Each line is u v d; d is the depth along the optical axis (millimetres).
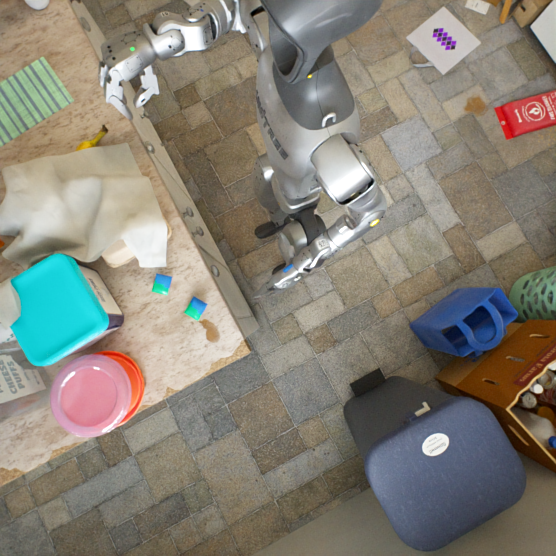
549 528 909
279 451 1483
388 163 1641
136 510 1454
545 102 1637
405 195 1622
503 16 1705
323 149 470
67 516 1451
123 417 620
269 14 310
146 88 598
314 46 333
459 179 1631
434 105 1677
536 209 1613
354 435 1188
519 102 1639
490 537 969
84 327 539
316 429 1494
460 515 894
